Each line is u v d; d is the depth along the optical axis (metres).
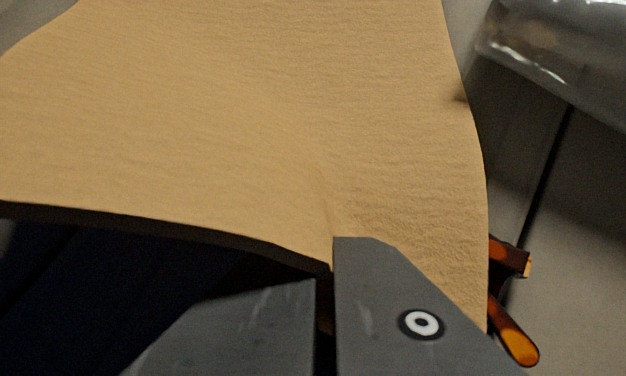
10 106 0.082
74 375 0.138
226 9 0.183
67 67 0.106
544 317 0.148
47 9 0.189
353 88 0.167
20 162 0.070
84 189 0.070
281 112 0.149
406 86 0.168
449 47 0.180
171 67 0.136
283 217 0.090
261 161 0.102
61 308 0.145
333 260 0.097
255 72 0.165
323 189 0.130
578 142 0.173
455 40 0.191
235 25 0.179
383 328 0.073
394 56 0.177
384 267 0.092
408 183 0.141
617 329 0.148
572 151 0.172
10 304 0.149
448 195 0.138
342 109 0.161
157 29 0.163
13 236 0.153
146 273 0.150
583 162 0.170
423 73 0.172
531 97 0.181
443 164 0.144
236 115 0.121
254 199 0.088
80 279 0.149
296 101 0.159
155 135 0.091
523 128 0.175
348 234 0.132
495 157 0.170
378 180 0.141
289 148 0.125
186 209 0.075
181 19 0.174
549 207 0.163
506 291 0.154
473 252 0.130
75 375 0.138
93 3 0.161
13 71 0.094
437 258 0.131
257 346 0.069
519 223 0.160
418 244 0.133
